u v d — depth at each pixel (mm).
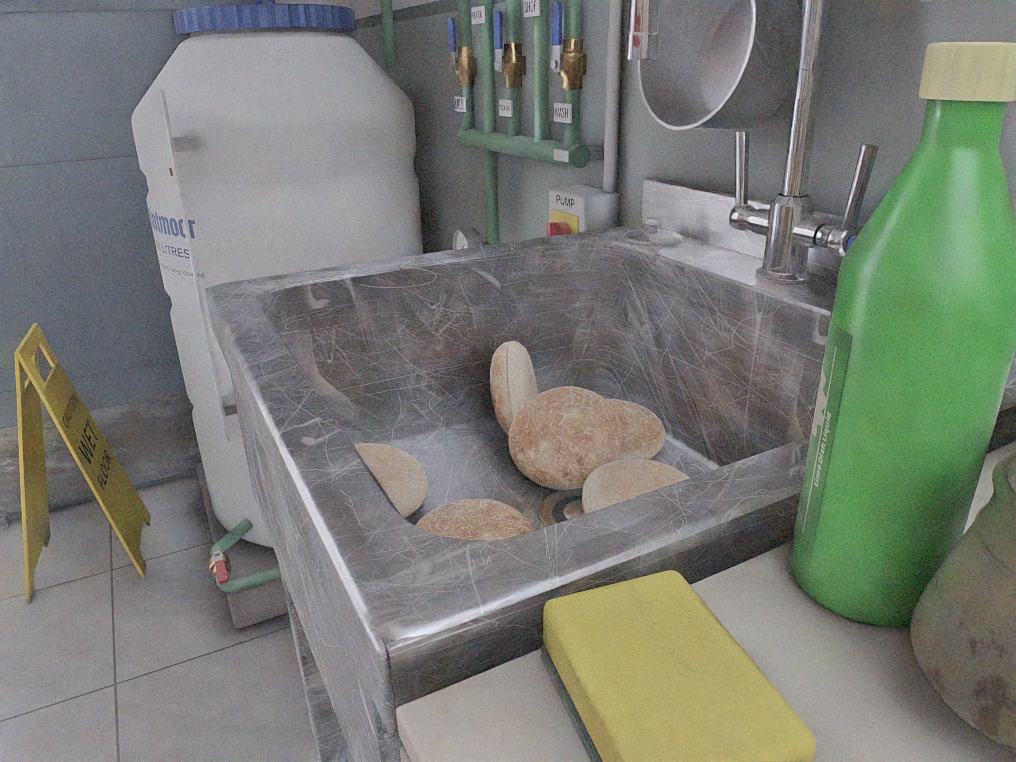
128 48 1637
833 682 270
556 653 261
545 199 1194
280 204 1288
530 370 821
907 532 272
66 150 1649
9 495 1848
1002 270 234
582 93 1039
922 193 242
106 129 1674
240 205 1281
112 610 1569
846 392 271
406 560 314
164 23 1654
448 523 603
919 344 245
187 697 1346
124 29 1620
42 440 1696
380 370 796
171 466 2031
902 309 245
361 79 1345
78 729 1275
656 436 767
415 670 277
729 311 716
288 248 1319
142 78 1672
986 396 250
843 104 669
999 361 246
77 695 1348
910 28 596
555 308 882
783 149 743
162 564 1719
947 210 236
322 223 1325
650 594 273
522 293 853
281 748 1242
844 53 656
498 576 302
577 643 250
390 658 269
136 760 1217
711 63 782
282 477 428
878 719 253
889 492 269
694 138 856
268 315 703
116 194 1727
